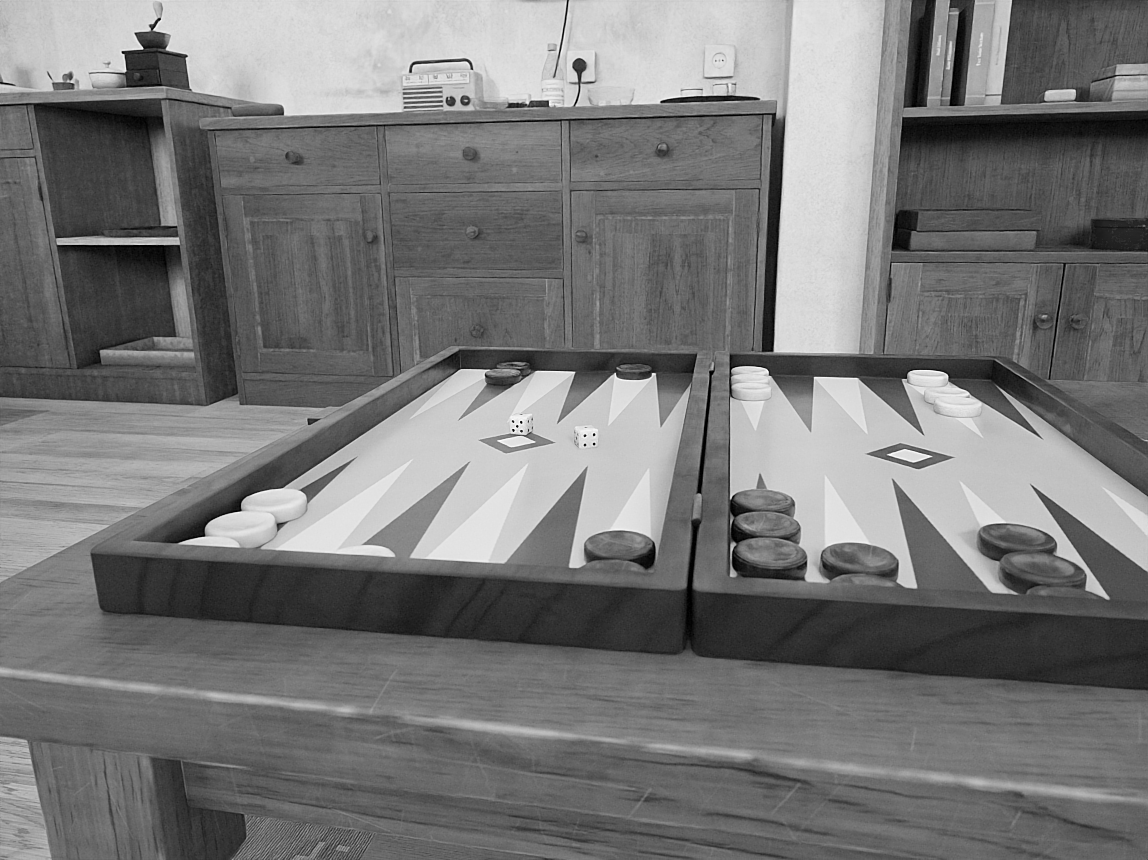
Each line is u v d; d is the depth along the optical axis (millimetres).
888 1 1845
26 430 2323
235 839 394
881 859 298
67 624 326
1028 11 1848
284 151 2338
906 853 244
